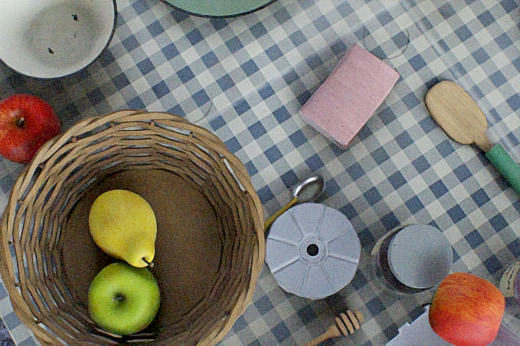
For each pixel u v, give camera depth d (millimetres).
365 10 877
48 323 727
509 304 770
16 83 854
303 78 858
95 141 840
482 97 855
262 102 852
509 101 854
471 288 667
